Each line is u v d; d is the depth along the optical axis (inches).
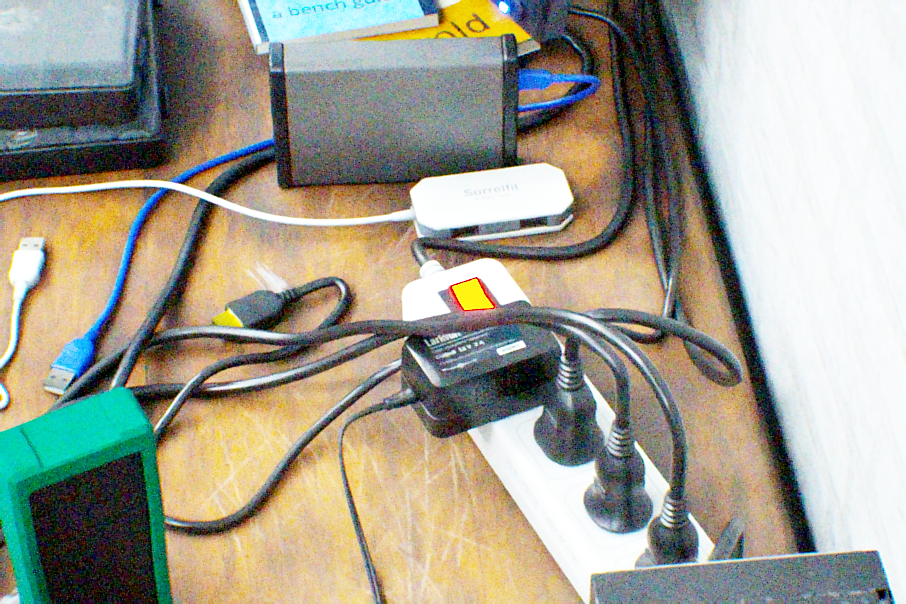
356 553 42.05
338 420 44.51
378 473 43.49
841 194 39.12
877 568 32.19
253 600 41.26
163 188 49.28
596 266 47.68
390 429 44.32
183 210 49.07
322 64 47.47
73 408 37.33
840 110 38.76
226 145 50.66
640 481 40.14
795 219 42.77
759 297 46.56
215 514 42.77
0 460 36.50
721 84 48.85
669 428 37.48
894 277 36.11
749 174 46.65
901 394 36.21
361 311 46.74
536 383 42.44
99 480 37.28
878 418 37.76
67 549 37.87
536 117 50.87
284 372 44.44
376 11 52.45
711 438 44.08
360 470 43.55
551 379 42.56
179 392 44.42
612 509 40.43
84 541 37.96
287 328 46.40
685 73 53.00
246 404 44.84
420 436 44.18
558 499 41.21
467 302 44.78
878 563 32.26
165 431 44.33
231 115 51.43
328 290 47.21
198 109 51.59
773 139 44.15
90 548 38.13
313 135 48.56
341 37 52.10
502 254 47.73
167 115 50.01
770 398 46.23
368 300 46.98
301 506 42.90
